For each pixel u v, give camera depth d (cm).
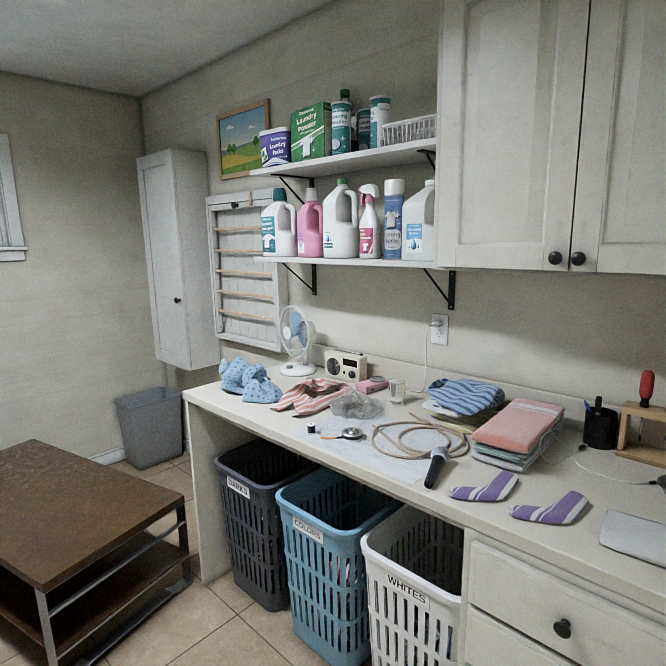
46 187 269.1
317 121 168.5
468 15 115.1
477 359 164.4
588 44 98.0
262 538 179.9
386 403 169.0
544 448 129.5
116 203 299.0
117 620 186.2
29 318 271.5
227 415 165.6
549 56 104.1
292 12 189.6
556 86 103.5
